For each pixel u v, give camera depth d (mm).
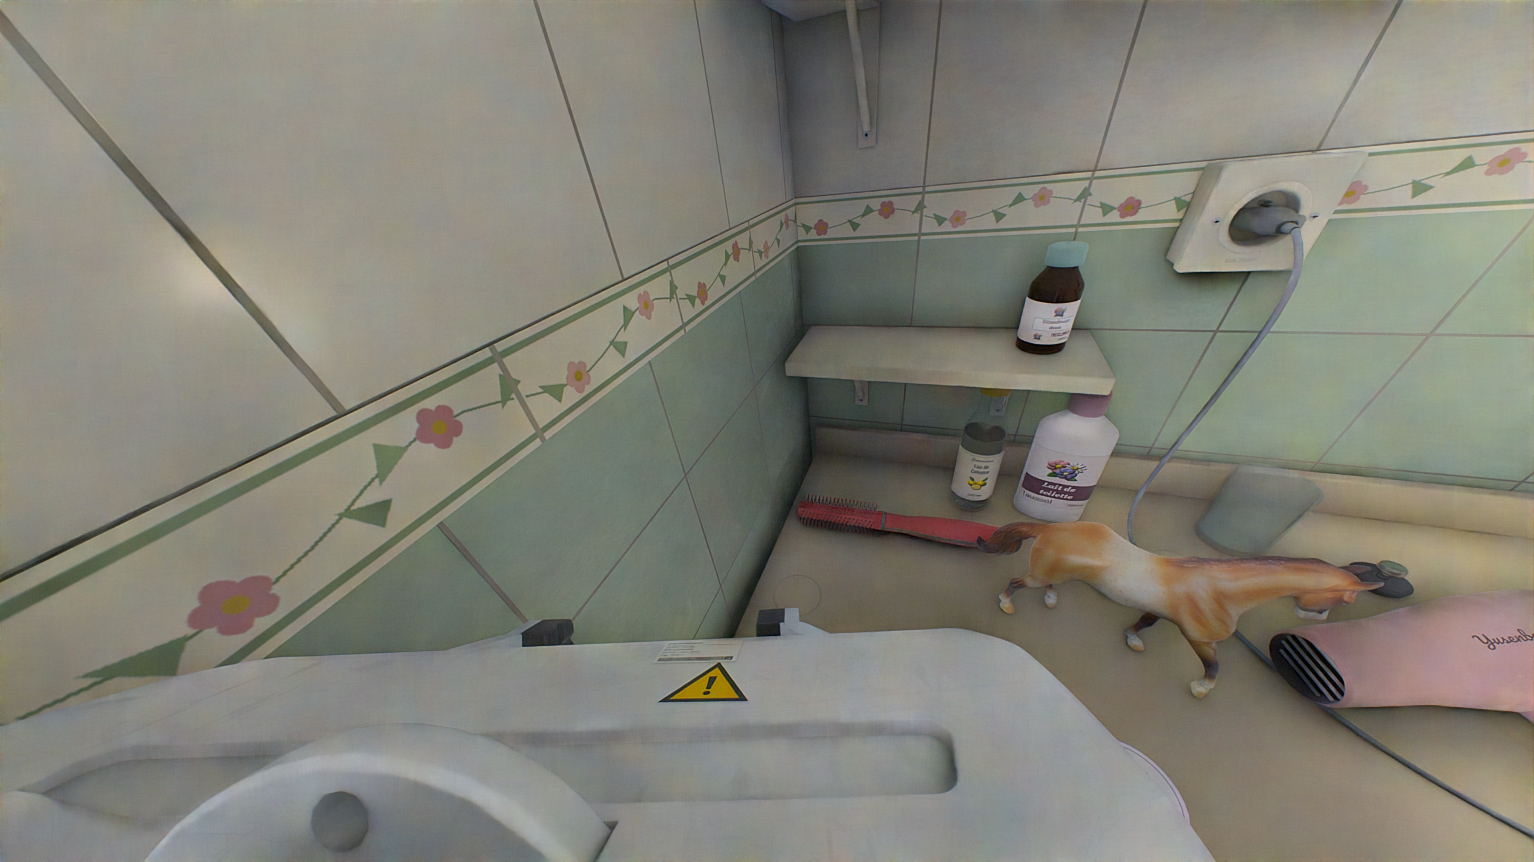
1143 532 489
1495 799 285
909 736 67
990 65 365
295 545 126
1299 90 319
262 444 117
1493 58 284
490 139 164
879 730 68
